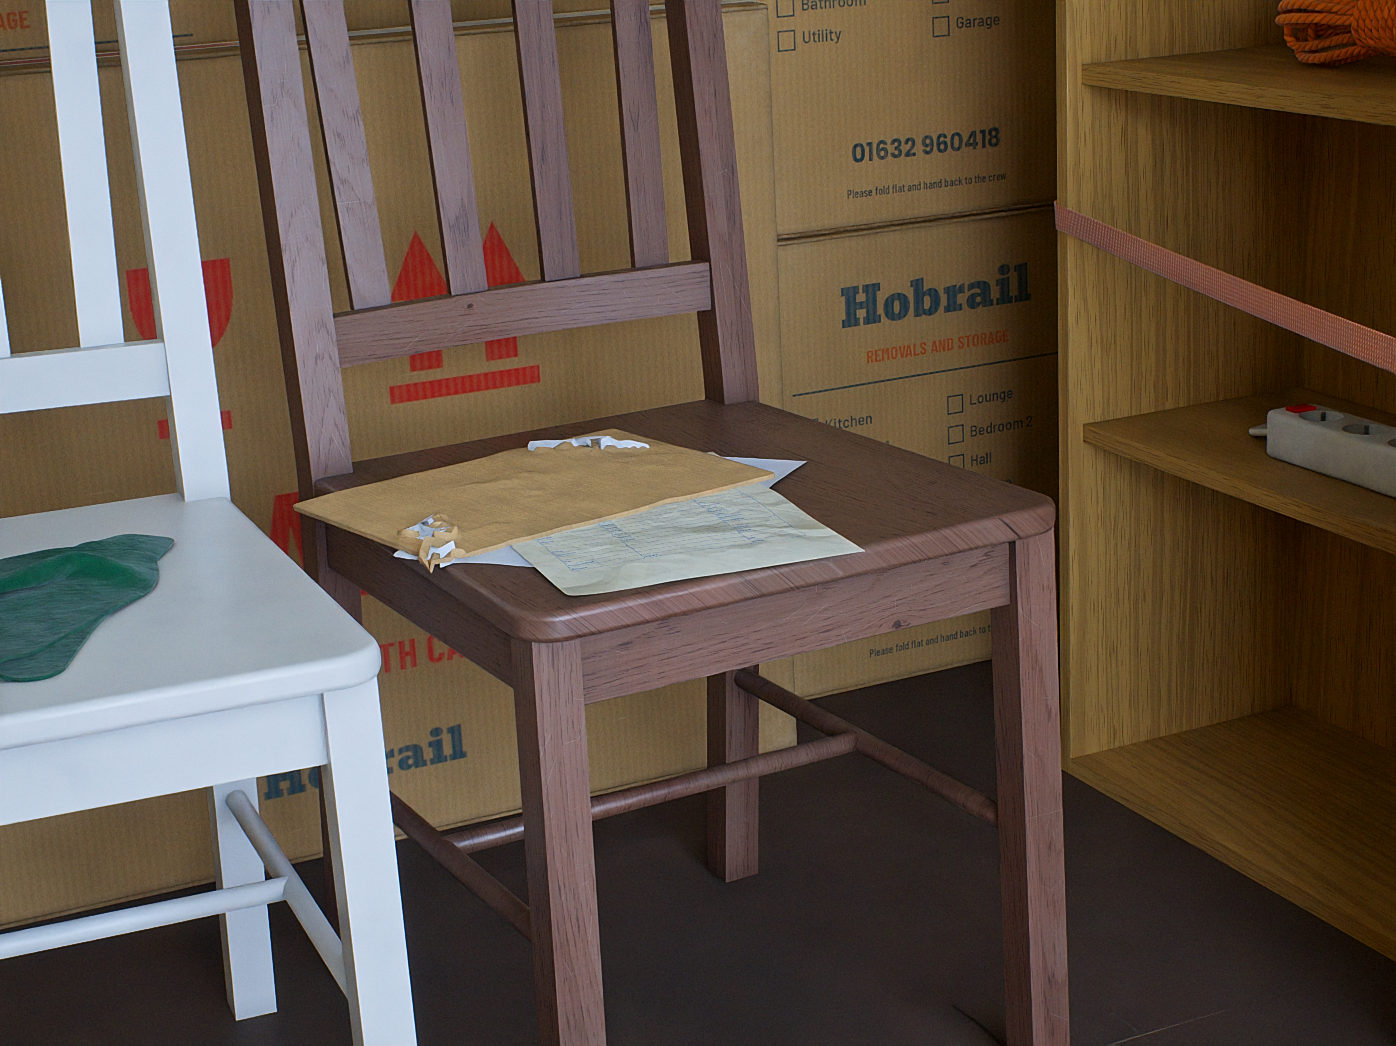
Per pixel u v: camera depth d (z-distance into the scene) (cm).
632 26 199.0
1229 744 241.7
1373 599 236.7
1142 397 233.7
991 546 171.7
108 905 222.3
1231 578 243.8
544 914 159.9
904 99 252.6
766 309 236.8
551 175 196.9
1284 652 249.1
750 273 235.1
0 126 201.8
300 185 184.2
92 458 211.8
